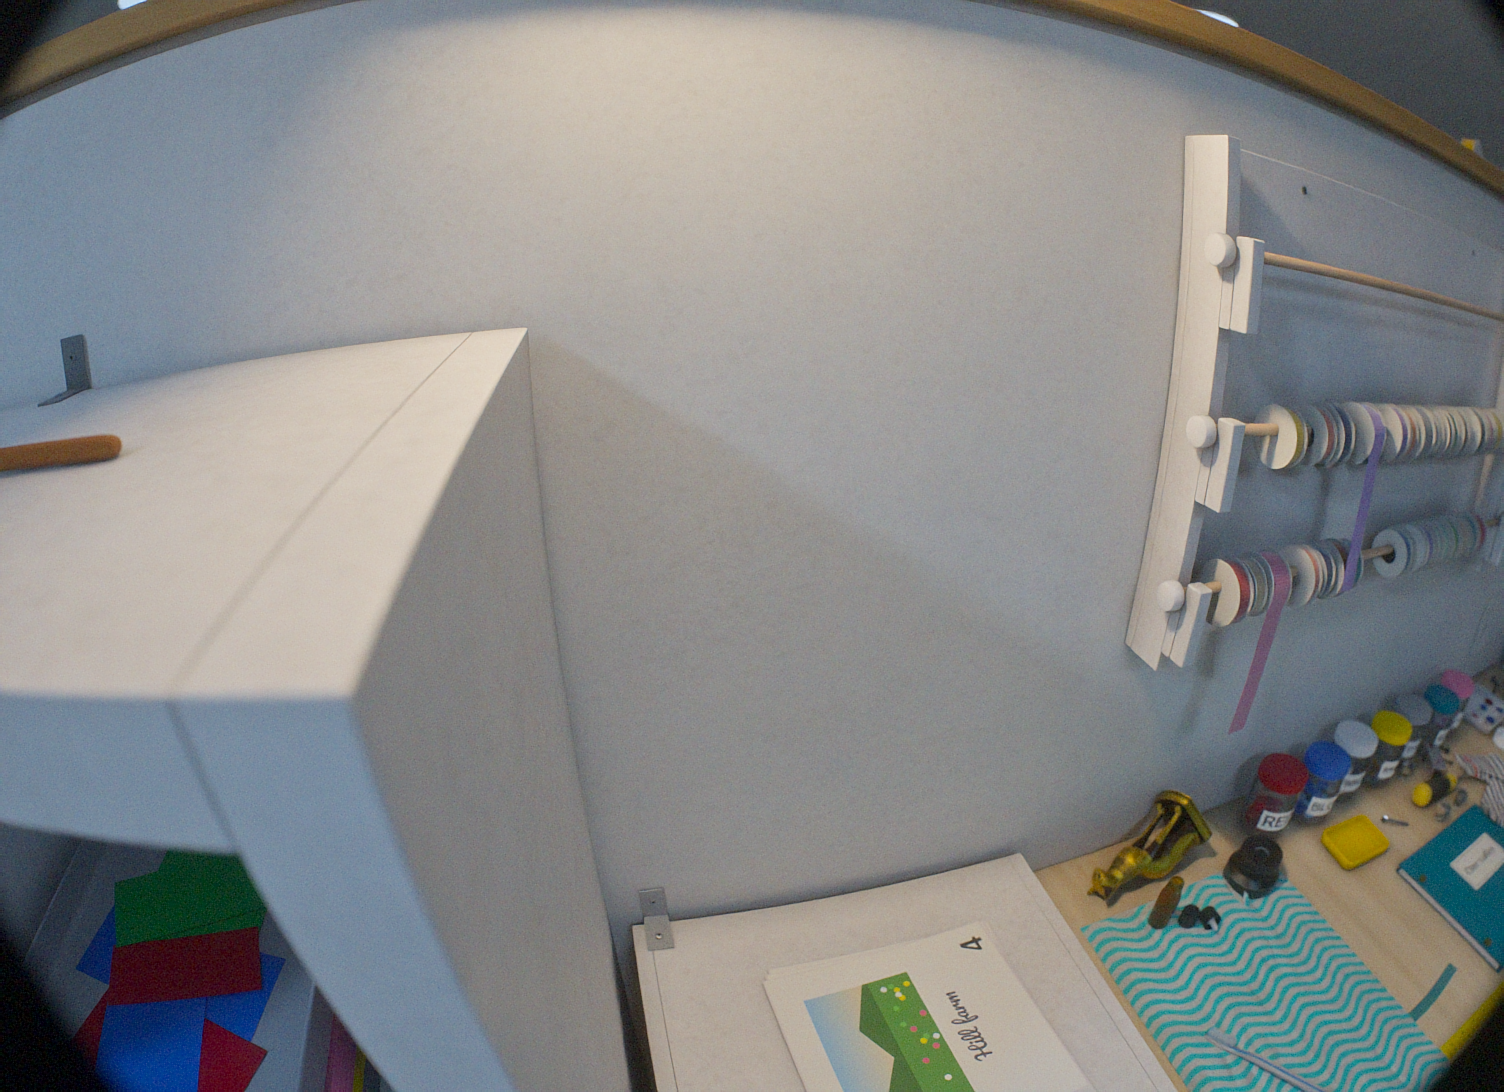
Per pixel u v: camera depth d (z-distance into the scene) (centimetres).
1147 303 55.3
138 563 13.7
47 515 16.4
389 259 42.6
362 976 12.3
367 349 40.8
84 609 11.5
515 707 27.9
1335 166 54.7
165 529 15.6
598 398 49.0
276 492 18.1
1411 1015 45.2
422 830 12.8
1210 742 77.1
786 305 49.5
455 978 12.7
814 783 64.3
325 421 25.2
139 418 28.0
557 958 27.0
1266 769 74.9
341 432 23.6
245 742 10.0
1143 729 72.6
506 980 17.0
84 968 25.9
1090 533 61.6
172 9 30.4
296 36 35.5
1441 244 59.7
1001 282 52.1
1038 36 45.9
